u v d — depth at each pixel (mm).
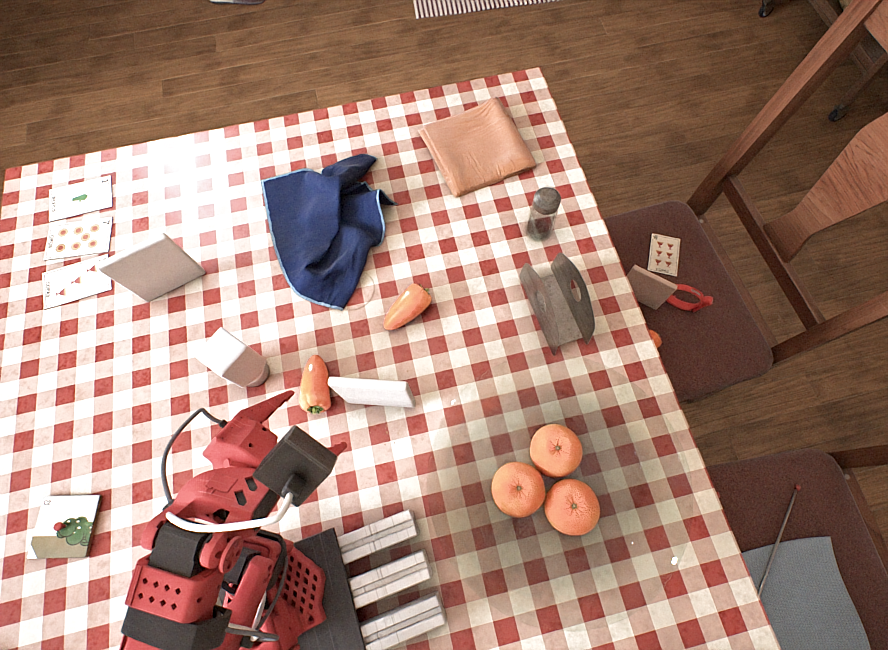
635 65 1837
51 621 530
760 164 1665
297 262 681
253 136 769
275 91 1813
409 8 1965
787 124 1726
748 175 1649
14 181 744
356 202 694
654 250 1018
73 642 523
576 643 516
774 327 1450
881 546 850
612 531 555
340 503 570
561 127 768
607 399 610
